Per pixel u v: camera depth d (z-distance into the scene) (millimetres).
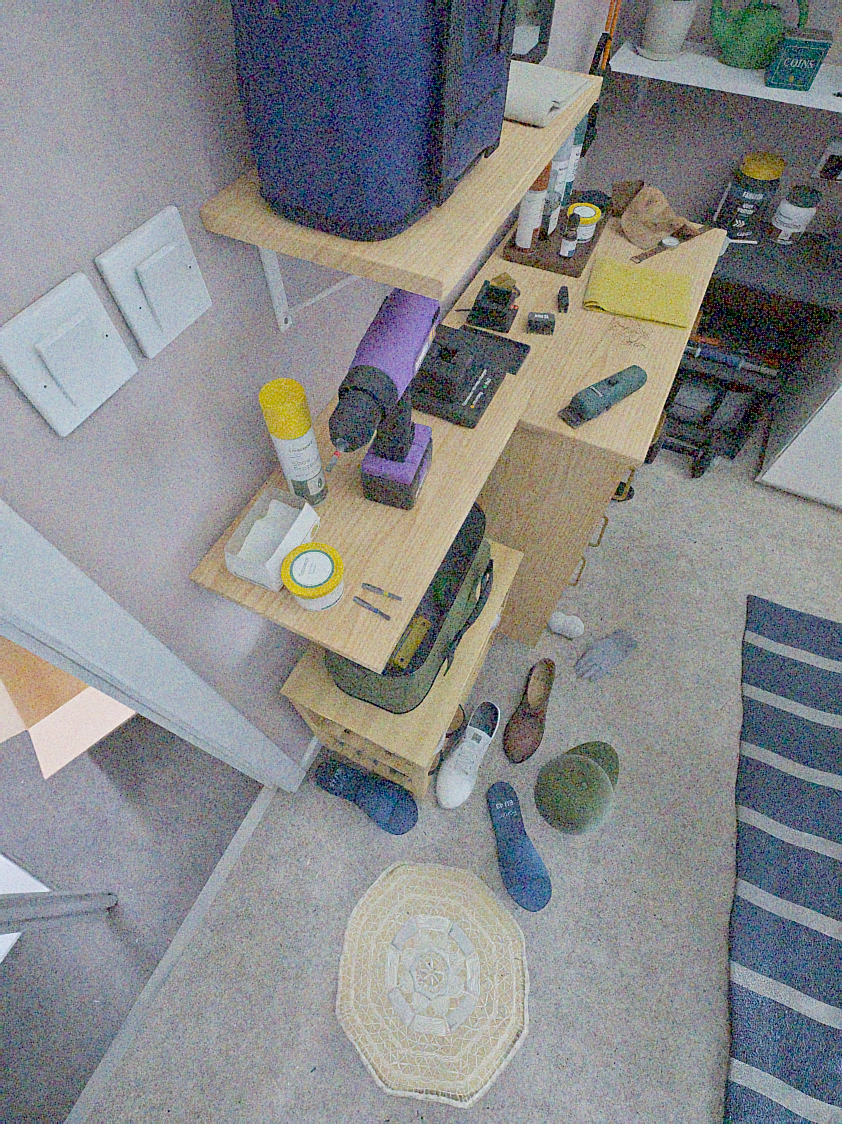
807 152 1495
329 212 413
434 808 1375
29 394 375
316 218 419
